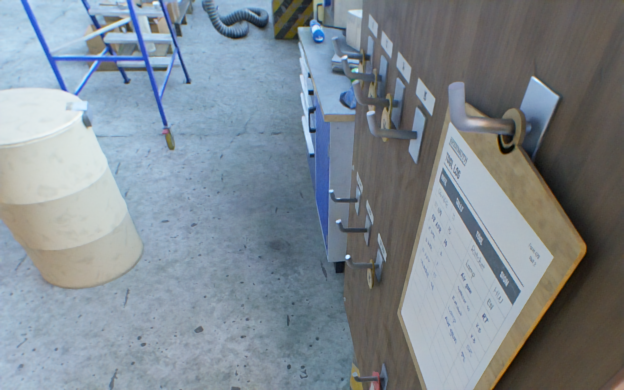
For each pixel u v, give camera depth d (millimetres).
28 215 1752
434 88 333
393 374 561
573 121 184
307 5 4942
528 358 236
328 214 1984
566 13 182
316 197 2504
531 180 198
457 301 294
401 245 466
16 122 1593
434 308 340
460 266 284
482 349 262
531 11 205
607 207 169
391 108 418
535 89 204
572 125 185
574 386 200
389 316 552
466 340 284
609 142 165
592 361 186
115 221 2031
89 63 4027
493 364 251
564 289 200
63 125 1627
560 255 182
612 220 168
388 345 574
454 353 307
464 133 262
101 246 2010
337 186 1843
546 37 196
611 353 175
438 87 325
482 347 262
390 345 562
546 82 199
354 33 2095
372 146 557
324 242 2287
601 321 179
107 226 1990
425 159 367
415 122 377
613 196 166
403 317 431
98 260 2040
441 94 321
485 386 264
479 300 260
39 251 1914
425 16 337
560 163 195
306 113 2391
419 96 365
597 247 177
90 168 1809
